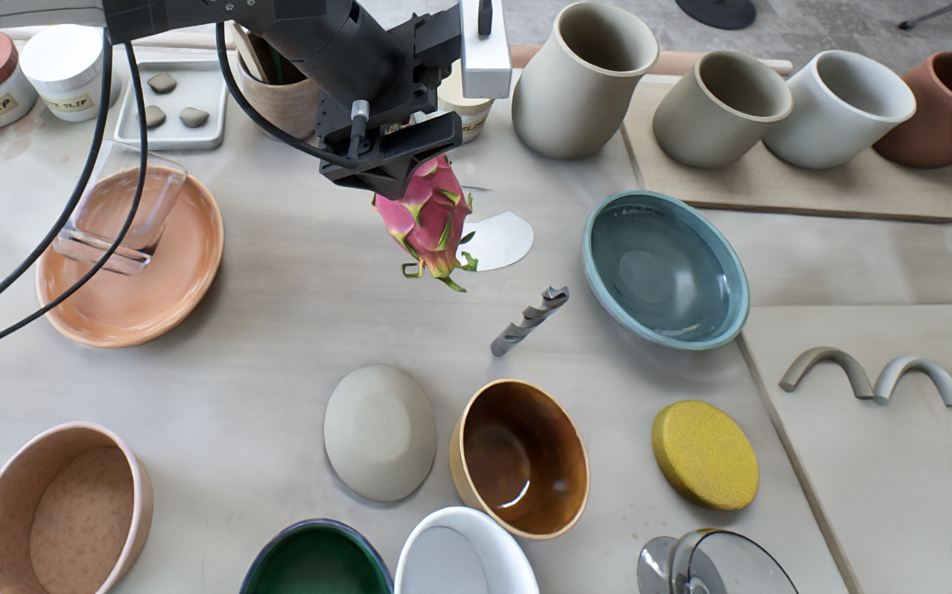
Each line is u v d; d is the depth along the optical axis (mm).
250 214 519
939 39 1876
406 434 389
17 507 349
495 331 456
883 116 515
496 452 384
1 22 208
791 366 429
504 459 381
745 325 452
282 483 386
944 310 464
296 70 600
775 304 475
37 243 496
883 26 1912
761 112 523
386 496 374
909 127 530
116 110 595
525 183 548
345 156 350
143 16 230
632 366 441
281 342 447
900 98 501
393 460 379
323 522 319
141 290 462
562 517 318
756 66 519
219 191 534
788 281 489
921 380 428
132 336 423
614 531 373
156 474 388
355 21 317
